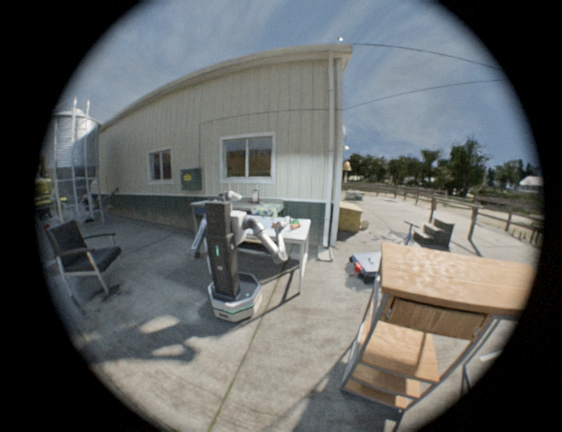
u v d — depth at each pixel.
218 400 0.573
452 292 0.384
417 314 0.421
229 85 2.805
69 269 0.888
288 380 0.760
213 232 1.165
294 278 2.016
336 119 2.551
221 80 2.815
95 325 0.739
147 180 3.846
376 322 0.516
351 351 0.954
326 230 2.910
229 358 0.887
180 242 2.895
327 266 2.320
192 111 3.102
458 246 2.663
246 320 1.285
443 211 7.295
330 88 2.370
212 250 1.183
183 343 0.926
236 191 3.251
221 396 0.602
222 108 2.933
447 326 0.355
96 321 0.781
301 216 3.066
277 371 0.824
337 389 0.679
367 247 2.977
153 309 1.182
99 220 3.740
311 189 2.915
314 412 0.545
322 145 2.719
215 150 3.167
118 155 4.057
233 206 2.647
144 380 0.538
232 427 0.431
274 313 1.401
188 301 1.411
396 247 0.808
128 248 2.304
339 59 2.265
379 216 5.786
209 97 2.950
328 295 1.671
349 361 0.860
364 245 3.080
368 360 0.560
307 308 1.477
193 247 1.161
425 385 0.550
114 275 1.491
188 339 0.975
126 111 3.424
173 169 3.523
